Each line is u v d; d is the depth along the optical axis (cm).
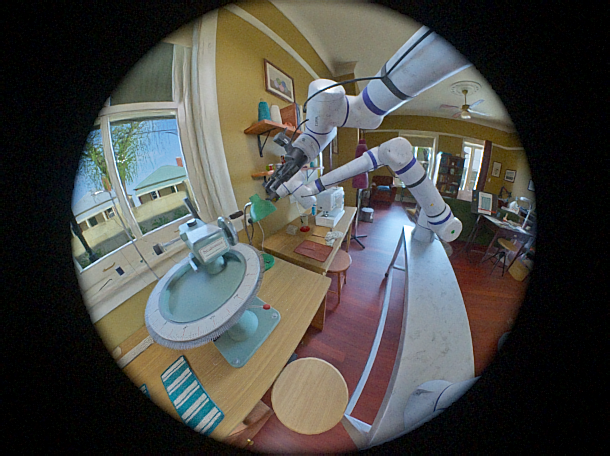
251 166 74.3
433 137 253.6
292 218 126.9
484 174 184.3
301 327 36.5
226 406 13.0
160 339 10.1
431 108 199.5
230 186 63.2
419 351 23.1
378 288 117.9
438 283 43.4
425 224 71.4
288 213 119.4
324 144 40.7
